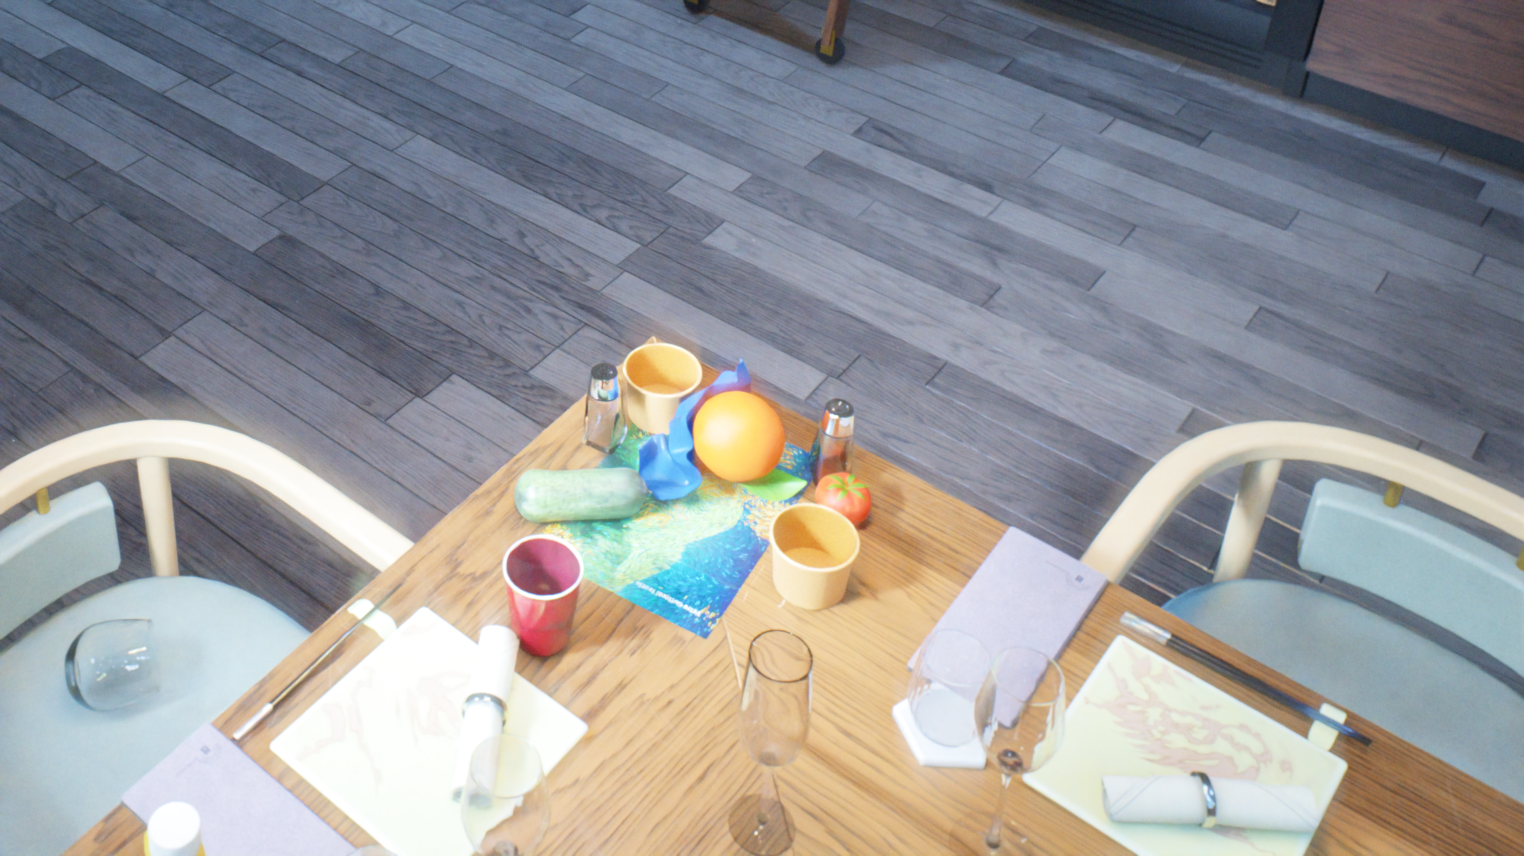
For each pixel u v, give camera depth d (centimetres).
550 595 176.8
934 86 403.6
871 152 380.7
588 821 158.5
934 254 349.9
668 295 339.2
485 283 342.7
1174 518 289.5
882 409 311.7
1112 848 156.2
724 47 419.2
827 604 178.5
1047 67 410.4
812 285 341.5
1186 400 313.5
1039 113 393.6
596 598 180.1
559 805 159.8
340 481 297.3
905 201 365.1
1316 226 357.3
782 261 348.0
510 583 169.2
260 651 212.5
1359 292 339.3
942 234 355.4
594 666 172.9
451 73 409.9
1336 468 299.3
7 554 206.0
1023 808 159.5
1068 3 429.2
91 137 388.0
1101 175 372.9
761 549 185.5
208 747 164.7
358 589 277.3
